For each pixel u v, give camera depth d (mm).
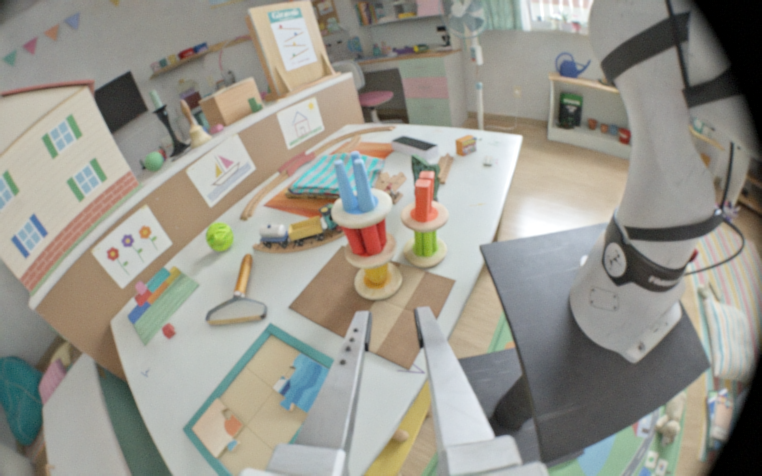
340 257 526
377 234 364
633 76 105
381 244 392
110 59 1329
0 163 255
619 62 113
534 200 1320
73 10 815
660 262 140
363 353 119
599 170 1348
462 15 1324
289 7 819
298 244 571
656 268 144
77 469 326
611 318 212
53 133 365
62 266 450
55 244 439
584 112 1581
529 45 1555
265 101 1012
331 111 1084
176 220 711
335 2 2242
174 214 701
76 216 479
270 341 420
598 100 1415
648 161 127
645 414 140
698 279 548
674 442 254
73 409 484
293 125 955
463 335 915
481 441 55
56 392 542
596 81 1295
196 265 648
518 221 1242
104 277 559
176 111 1910
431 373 91
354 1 2000
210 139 751
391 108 2940
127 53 1425
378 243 371
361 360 111
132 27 1338
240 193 868
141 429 577
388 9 2025
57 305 444
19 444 635
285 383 351
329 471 54
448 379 85
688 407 291
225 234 618
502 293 338
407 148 770
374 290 432
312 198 720
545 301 306
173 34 1667
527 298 319
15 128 266
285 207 732
